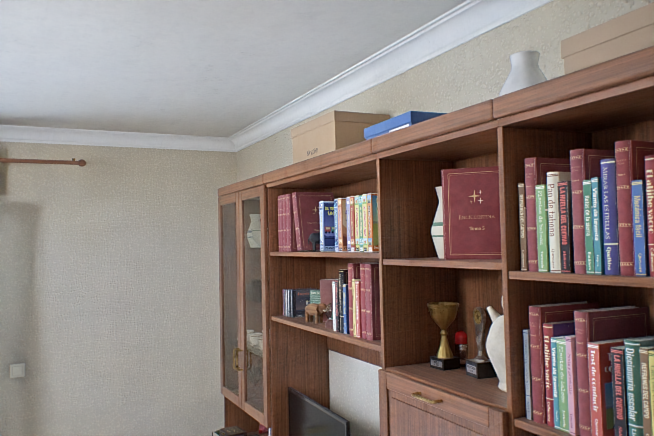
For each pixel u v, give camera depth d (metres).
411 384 1.804
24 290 3.800
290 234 2.801
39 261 3.842
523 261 1.462
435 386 1.739
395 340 2.003
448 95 2.171
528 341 1.451
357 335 2.213
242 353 3.245
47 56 2.420
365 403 2.717
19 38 2.211
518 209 1.494
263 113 3.538
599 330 1.317
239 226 3.287
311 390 2.994
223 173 4.360
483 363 1.800
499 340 1.621
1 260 3.756
